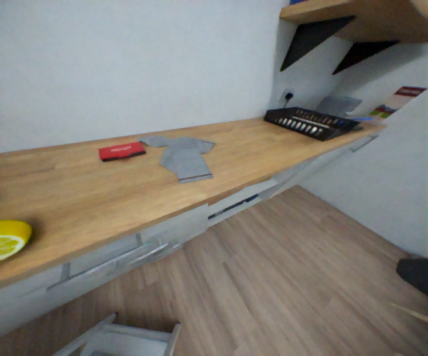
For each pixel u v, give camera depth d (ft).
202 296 2.277
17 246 0.515
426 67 1.849
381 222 3.188
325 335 2.010
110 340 1.621
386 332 2.067
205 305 2.193
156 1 0.858
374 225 3.342
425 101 1.978
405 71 1.992
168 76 1.222
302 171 2.303
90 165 1.011
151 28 0.941
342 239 3.205
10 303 0.854
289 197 4.188
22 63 0.814
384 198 2.921
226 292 2.334
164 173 0.984
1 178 0.857
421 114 2.057
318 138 1.614
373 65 2.198
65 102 1.043
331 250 2.990
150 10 0.876
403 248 3.053
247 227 3.316
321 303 2.288
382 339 2.009
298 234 3.244
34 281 0.747
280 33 1.374
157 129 1.611
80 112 1.136
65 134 1.214
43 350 1.776
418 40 1.637
